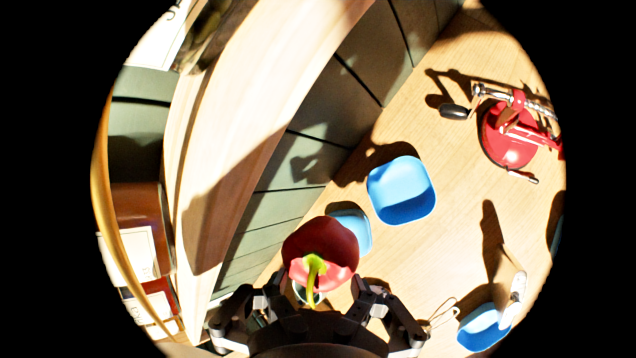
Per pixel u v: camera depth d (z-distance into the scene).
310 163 0.269
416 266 0.284
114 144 0.068
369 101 0.254
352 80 0.197
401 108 0.290
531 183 0.175
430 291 0.268
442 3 0.163
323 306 0.383
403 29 0.176
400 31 0.176
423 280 0.276
